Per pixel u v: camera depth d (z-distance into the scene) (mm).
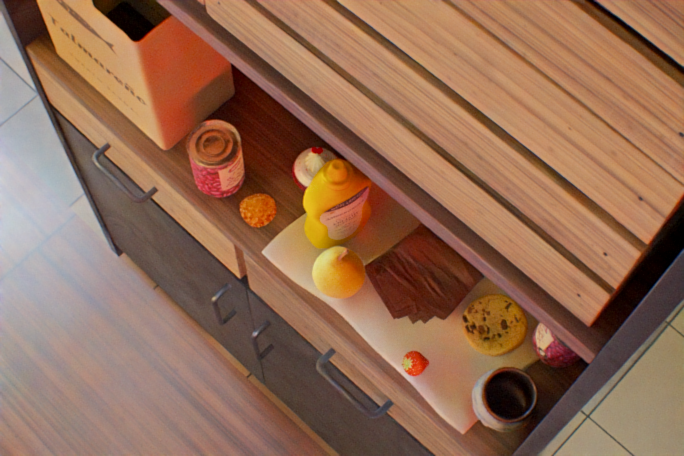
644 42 668
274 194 1549
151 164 1570
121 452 2290
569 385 1439
